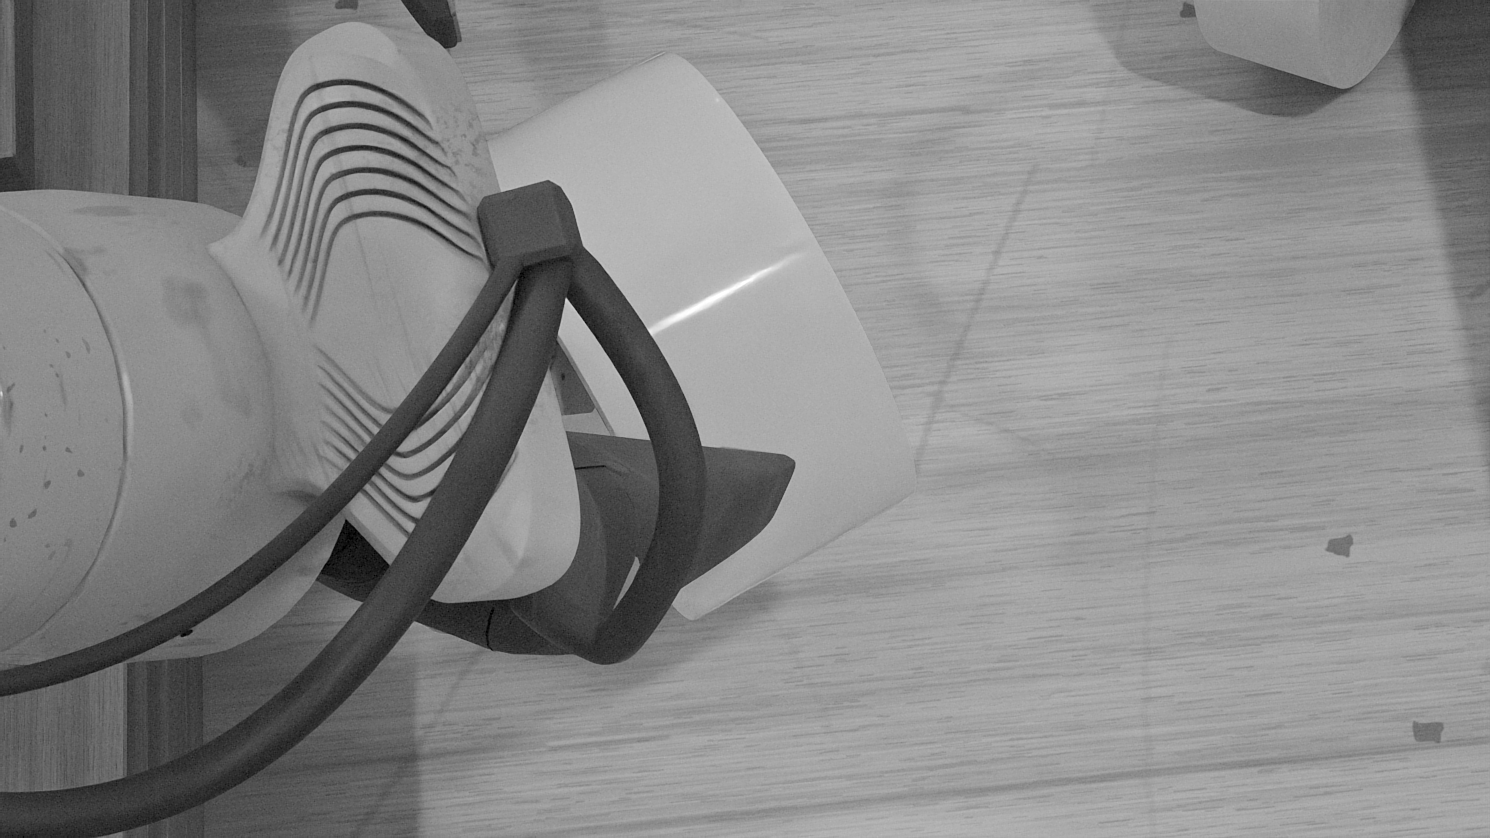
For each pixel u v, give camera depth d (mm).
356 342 552
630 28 1028
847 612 918
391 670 908
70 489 522
